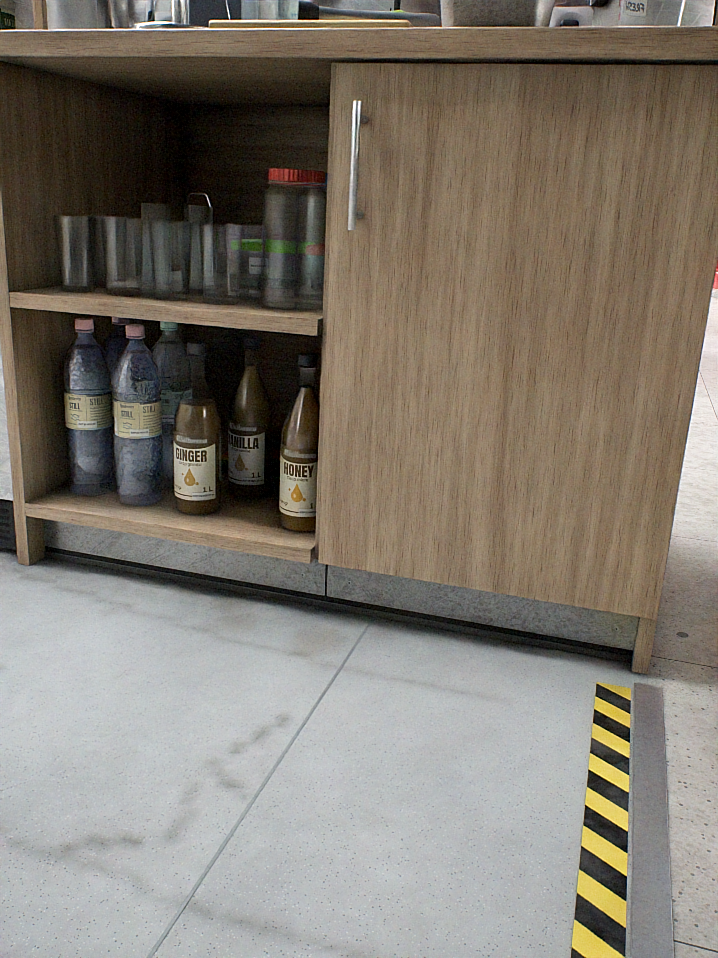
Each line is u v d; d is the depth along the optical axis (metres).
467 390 1.293
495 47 1.138
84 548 1.645
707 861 0.970
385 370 1.322
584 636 1.400
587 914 0.887
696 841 1.000
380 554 1.411
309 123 1.871
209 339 2.083
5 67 1.401
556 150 1.166
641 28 1.084
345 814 1.016
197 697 1.237
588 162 1.158
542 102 1.154
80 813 0.997
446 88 1.184
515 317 1.243
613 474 1.265
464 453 1.322
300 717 1.201
